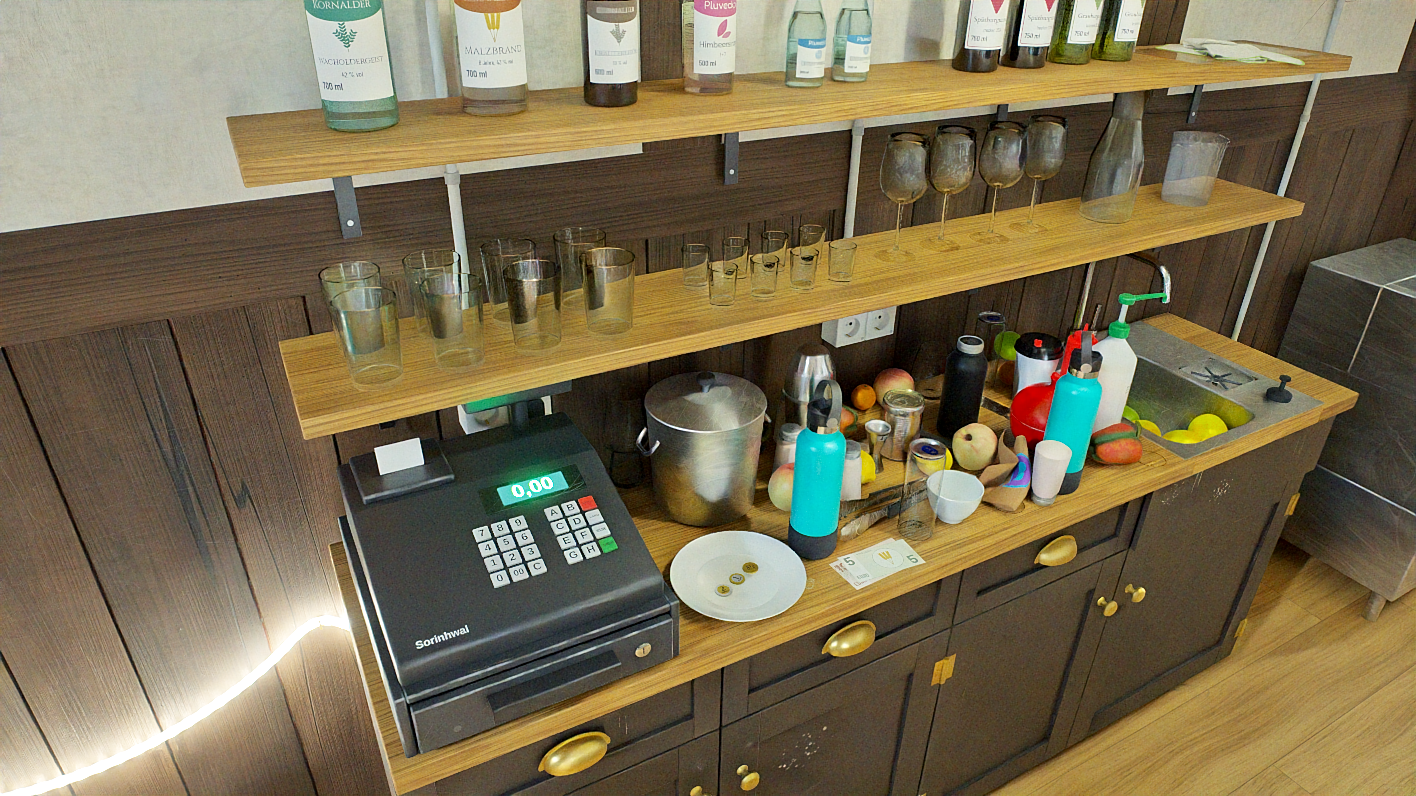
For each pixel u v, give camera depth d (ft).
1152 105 6.204
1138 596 5.831
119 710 4.419
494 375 3.694
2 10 3.047
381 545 3.599
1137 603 6.173
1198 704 7.438
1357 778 6.788
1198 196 6.223
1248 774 6.823
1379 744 7.072
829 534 4.386
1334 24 6.751
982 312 5.930
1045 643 5.751
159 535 4.138
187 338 3.828
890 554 4.507
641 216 4.640
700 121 3.619
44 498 3.817
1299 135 7.171
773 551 4.443
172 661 4.447
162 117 3.425
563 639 3.526
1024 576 5.194
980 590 5.063
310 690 4.933
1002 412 5.786
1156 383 6.473
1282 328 8.559
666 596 3.757
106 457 3.872
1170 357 6.538
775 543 4.481
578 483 3.981
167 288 3.698
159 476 4.021
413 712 3.252
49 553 3.926
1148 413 6.591
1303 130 7.148
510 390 3.738
